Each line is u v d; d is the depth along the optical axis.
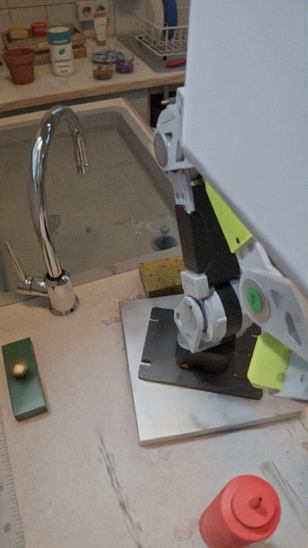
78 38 1.363
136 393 0.522
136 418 0.500
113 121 1.169
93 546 0.414
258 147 0.168
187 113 0.225
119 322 0.624
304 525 0.427
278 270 0.278
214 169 0.213
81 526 0.428
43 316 0.631
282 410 0.507
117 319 0.628
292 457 0.482
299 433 0.503
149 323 0.590
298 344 0.254
